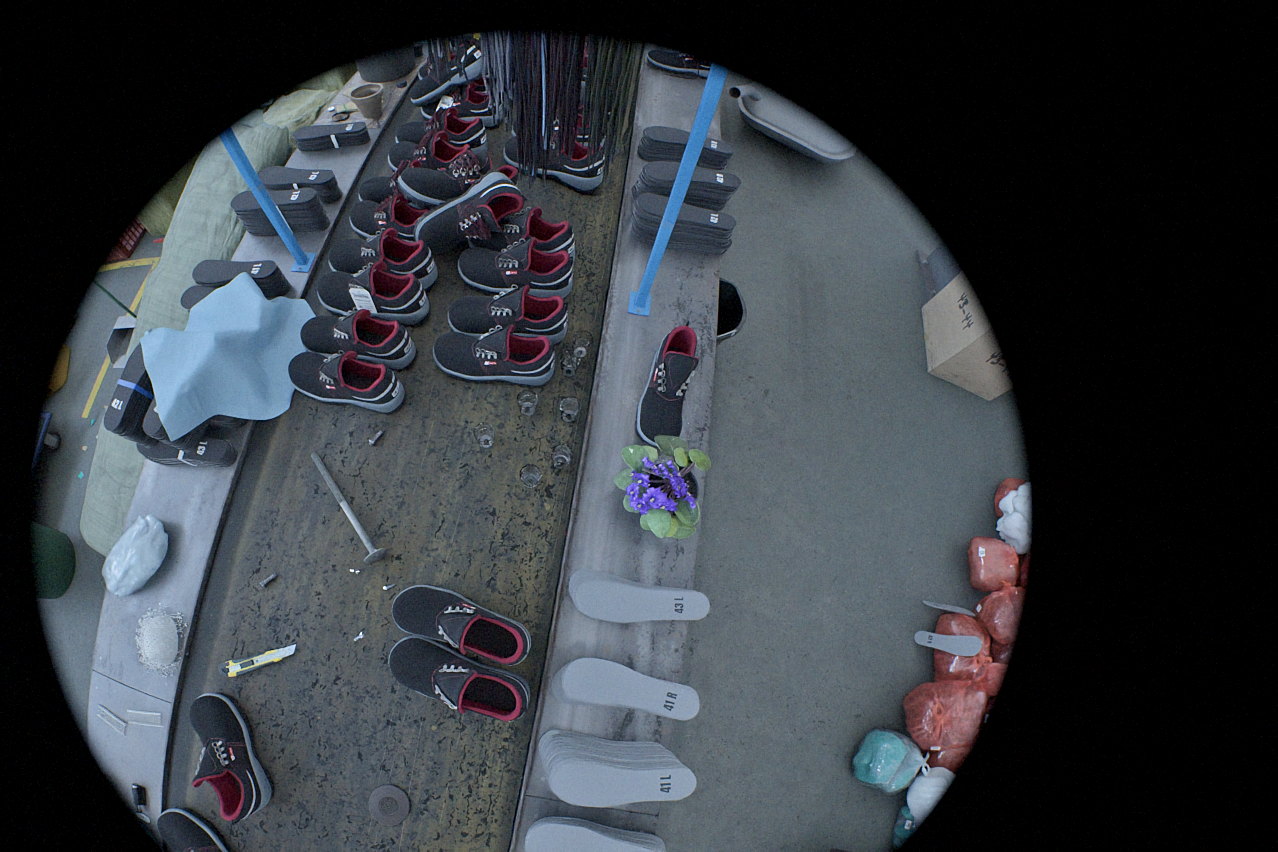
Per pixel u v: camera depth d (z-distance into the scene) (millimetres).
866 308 1971
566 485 995
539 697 889
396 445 1016
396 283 1034
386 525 976
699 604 889
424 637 897
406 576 952
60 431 1841
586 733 884
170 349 874
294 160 1228
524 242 997
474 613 825
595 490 993
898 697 1588
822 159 2024
